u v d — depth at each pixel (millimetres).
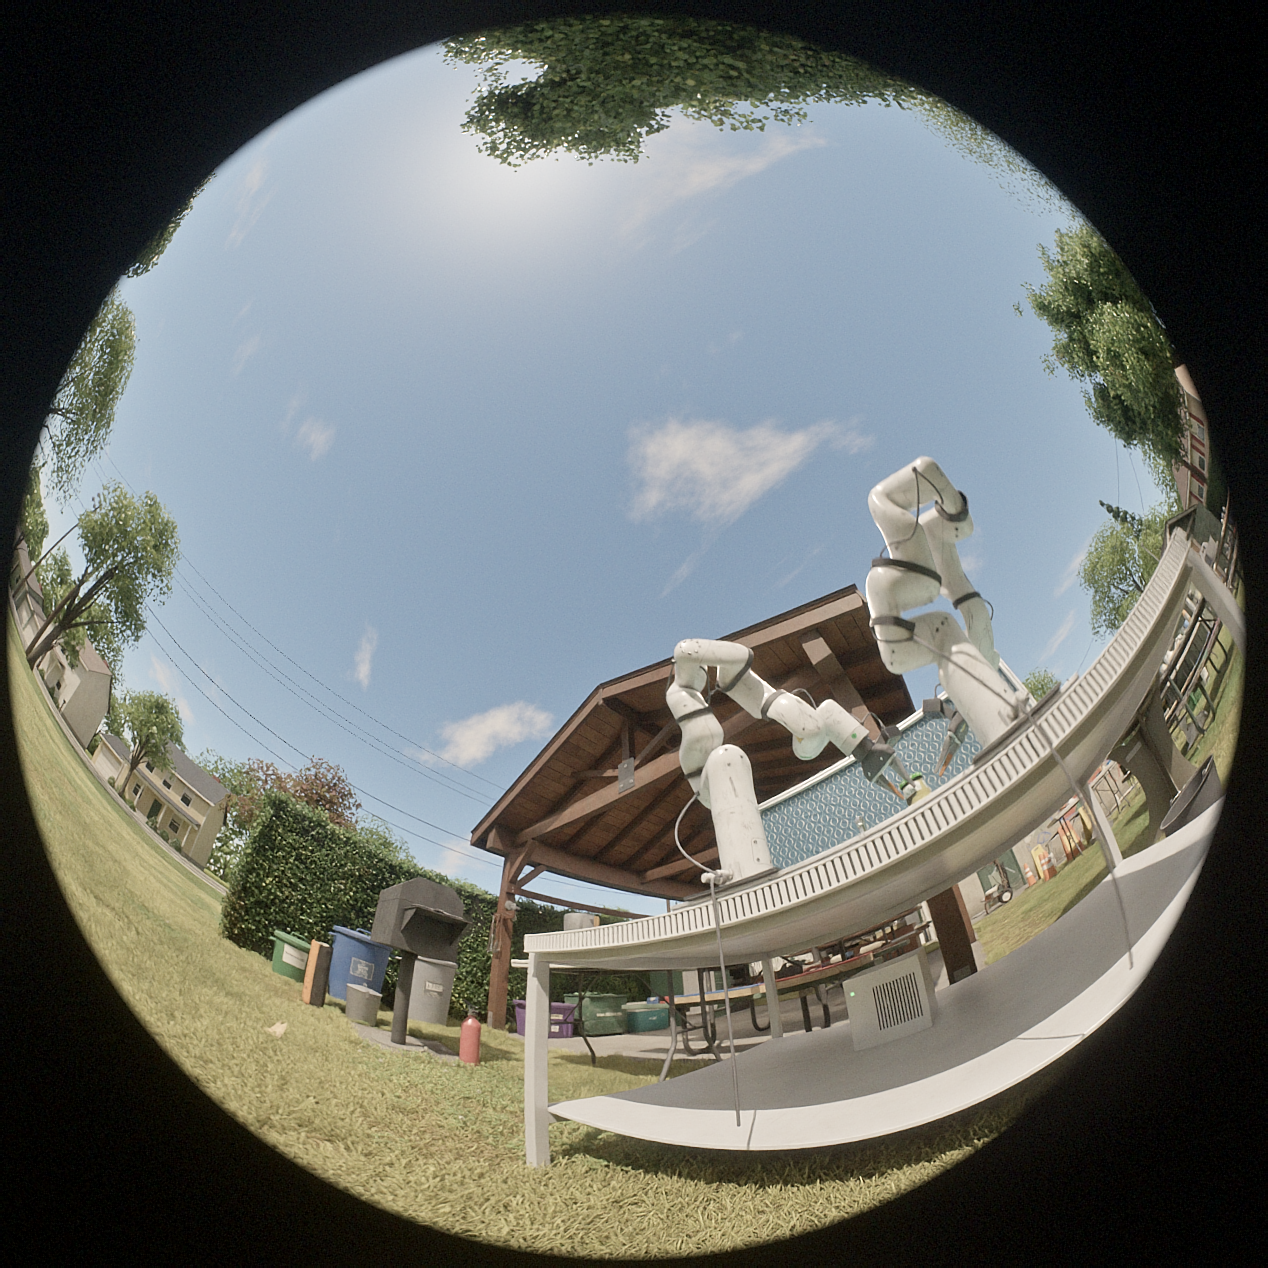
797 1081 382
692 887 5510
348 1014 1091
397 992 1215
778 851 1618
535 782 3990
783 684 2554
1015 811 473
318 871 2367
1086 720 224
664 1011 3127
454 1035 1526
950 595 571
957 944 807
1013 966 370
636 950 546
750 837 601
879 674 2622
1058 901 903
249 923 1440
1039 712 297
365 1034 902
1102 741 423
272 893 1835
